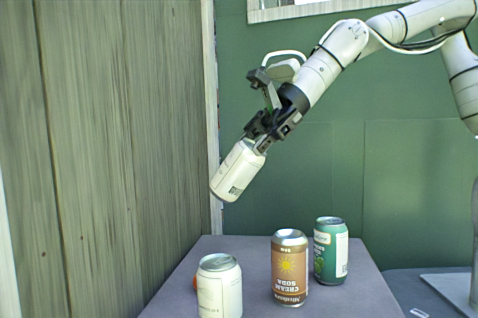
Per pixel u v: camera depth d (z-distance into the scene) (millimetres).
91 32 482
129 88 594
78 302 449
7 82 340
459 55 748
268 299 587
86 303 466
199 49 1038
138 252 623
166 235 759
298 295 551
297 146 1142
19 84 355
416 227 1057
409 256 1077
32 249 371
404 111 1022
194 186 975
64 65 425
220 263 461
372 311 541
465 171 993
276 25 1107
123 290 567
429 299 811
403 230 1071
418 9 690
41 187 385
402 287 871
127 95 594
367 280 645
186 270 712
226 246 843
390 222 1081
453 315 743
